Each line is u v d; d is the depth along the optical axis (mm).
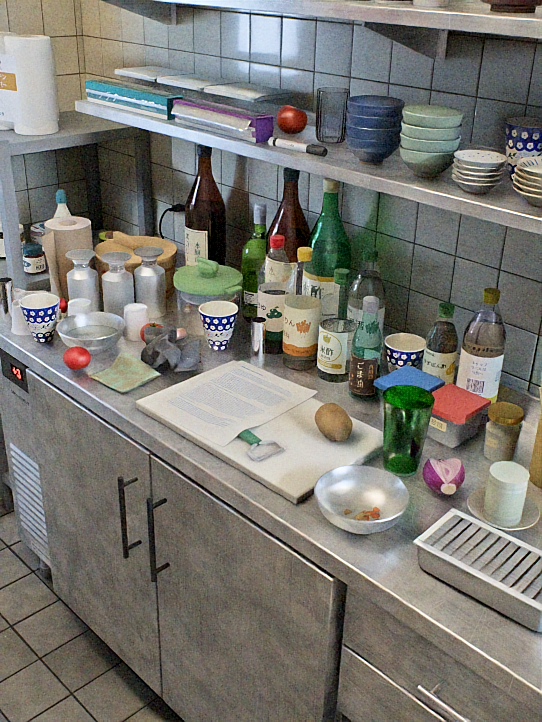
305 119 1687
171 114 1817
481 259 1599
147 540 1686
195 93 2044
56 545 2062
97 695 2038
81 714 1987
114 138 2177
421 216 1672
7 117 2070
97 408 1672
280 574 1367
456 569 1164
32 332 1864
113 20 2219
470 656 1097
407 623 1170
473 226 1589
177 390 1661
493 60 1455
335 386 1731
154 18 2003
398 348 1749
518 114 1452
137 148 2255
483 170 1288
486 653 1080
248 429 1534
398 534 1296
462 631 1114
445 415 1490
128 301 1971
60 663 2125
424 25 1250
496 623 1129
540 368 1576
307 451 1472
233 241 2133
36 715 1983
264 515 1351
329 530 1301
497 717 1128
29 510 2253
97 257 2075
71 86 2373
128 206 2439
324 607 1304
